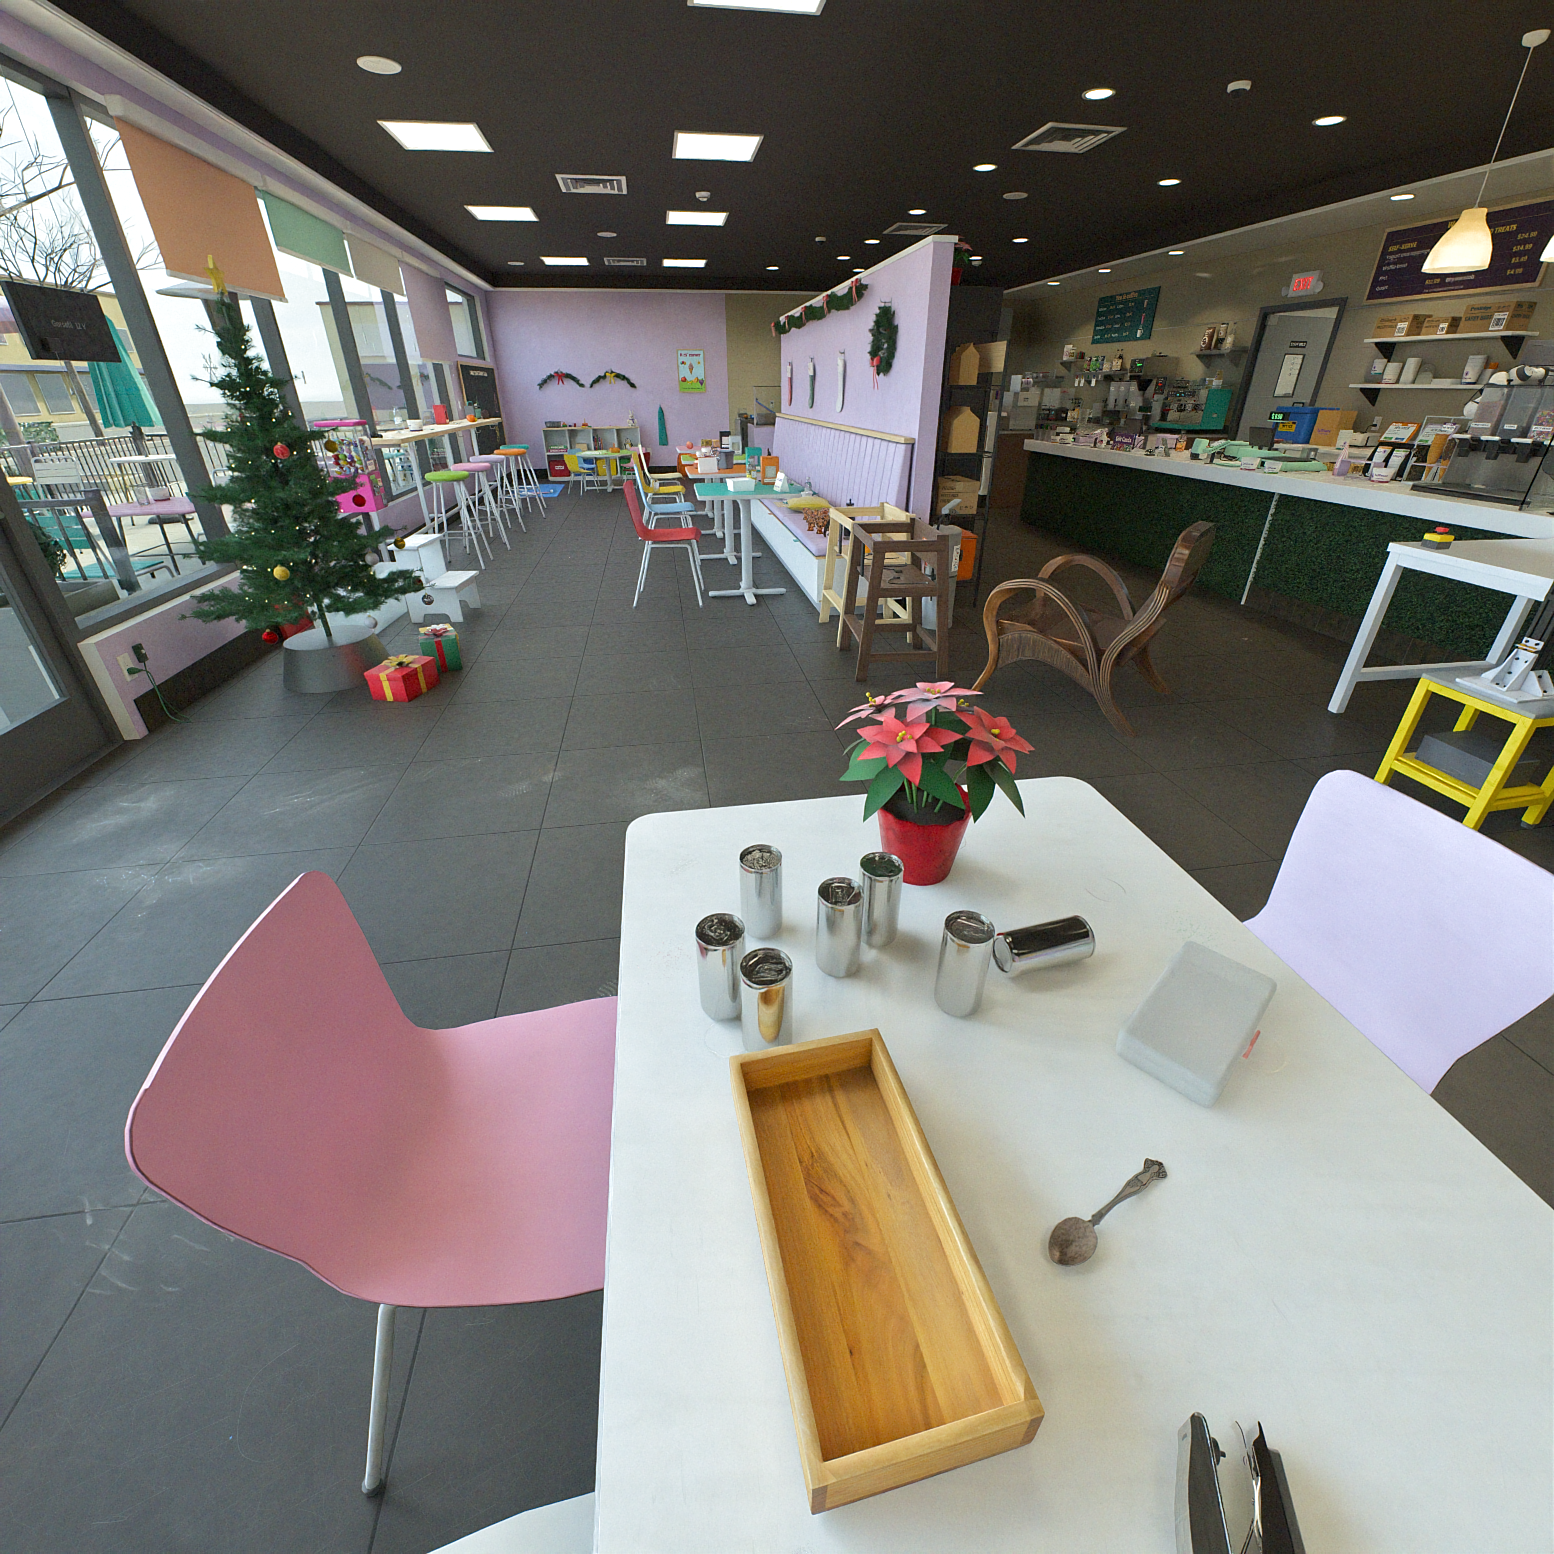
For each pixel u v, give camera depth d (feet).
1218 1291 1.721
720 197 20.511
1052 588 9.858
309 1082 2.783
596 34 10.902
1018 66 12.034
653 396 37.768
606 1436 1.484
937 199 20.749
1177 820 8.059
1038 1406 1.394
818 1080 2.225
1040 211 22.094
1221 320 25.999
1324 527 13.986
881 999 2.569
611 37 11.004
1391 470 13.530
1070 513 22.628
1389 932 3.557
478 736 10.054
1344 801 3.786
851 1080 2.224
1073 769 9.142
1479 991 3.146
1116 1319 1.672
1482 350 17.771
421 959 6.124
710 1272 1.770
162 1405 3.382
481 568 19.457
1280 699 11.179
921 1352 1.586
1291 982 2.627
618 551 21.376
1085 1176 1.983
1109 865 3.281
